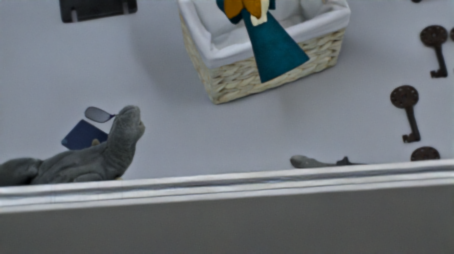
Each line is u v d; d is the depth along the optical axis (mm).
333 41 1847
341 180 1045
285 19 1936
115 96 1880
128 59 1922
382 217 1081
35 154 1821
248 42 1756
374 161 1800
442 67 1887
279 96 1873
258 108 1861
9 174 1579
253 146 1821
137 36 1949
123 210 1043
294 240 1105
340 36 1832
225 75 1802
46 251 1094
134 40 1944
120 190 1049
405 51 1920
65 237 1075
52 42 1946
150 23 1964
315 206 1057
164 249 1104
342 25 1801
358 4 1978
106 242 1087
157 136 1835
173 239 1090
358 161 1801
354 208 1064
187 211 1051
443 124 1836
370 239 1113
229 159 1808
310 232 1095
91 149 1571
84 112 1864
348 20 1802
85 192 1048
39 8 1989
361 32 1944
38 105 1874
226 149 1819
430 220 1091
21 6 1992
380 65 1904
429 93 1871
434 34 1939
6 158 1818
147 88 1888
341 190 1039
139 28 1959
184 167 1802
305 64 1854
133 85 1892
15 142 1834
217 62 1753
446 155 1804
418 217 1085
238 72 1812
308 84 1886
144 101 1874
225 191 1041
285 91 1879
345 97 1870
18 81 1902
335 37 1828
